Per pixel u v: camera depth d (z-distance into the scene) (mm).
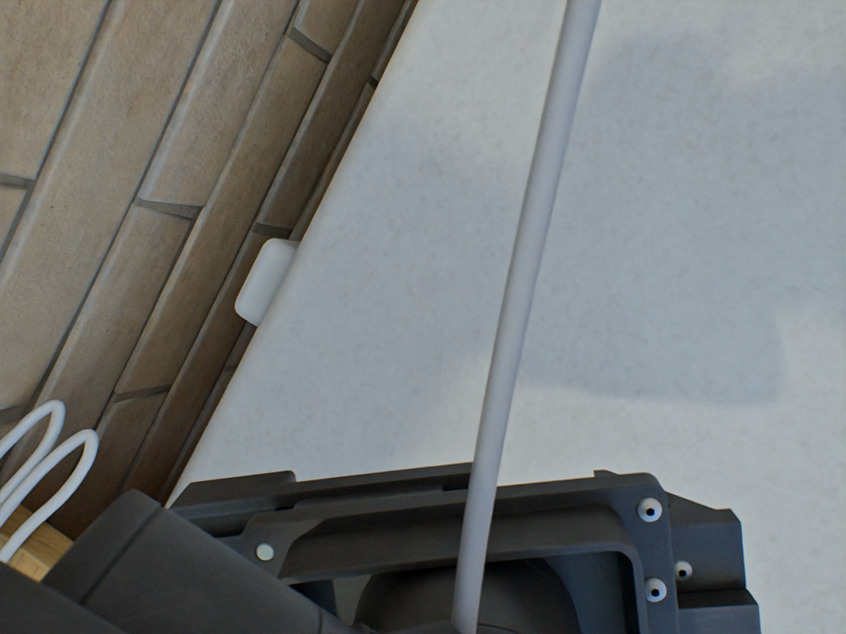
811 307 324
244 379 396
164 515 114
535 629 154
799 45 322
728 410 334
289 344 388
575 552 168
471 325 362
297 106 509
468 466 206
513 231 355
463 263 362
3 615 84
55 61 324
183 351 544
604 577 189
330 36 498
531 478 357
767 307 328
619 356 345
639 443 344
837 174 320
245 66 435
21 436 406
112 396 503
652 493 184
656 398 341
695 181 334
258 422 394
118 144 380
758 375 330
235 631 102
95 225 395
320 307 382
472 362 363
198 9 381
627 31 339
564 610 173
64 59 327
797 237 324
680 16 334
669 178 337
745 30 327
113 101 363
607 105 342
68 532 540
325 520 188
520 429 358
